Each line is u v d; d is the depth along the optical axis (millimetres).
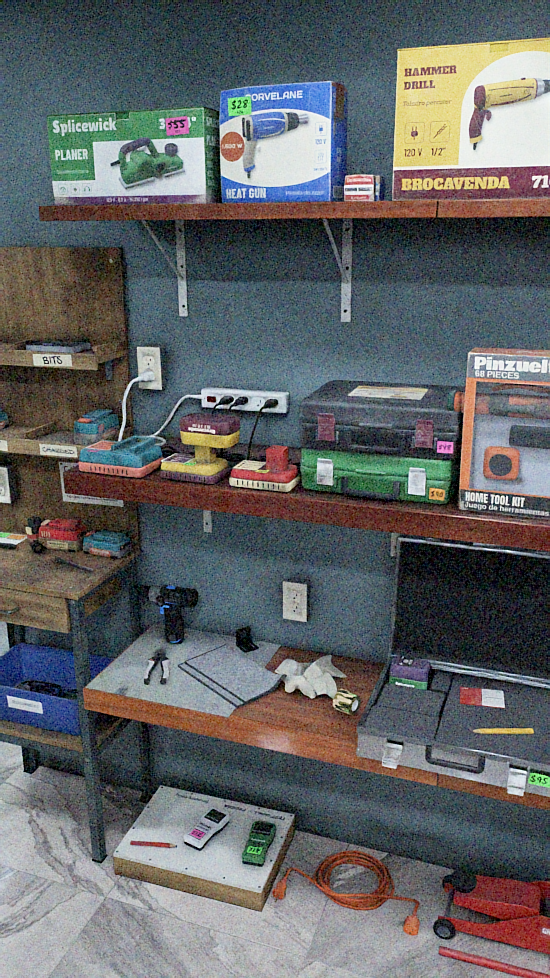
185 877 2342
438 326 1981
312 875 2420
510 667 2109
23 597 2247
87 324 2298
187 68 2004
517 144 1471
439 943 2190
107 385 2335
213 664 2291
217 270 2133
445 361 2001
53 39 2100
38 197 2249
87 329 2303
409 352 2024
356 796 2481
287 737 2009
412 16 1802
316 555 2282
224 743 2596
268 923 2256
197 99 2019
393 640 2168
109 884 2393
